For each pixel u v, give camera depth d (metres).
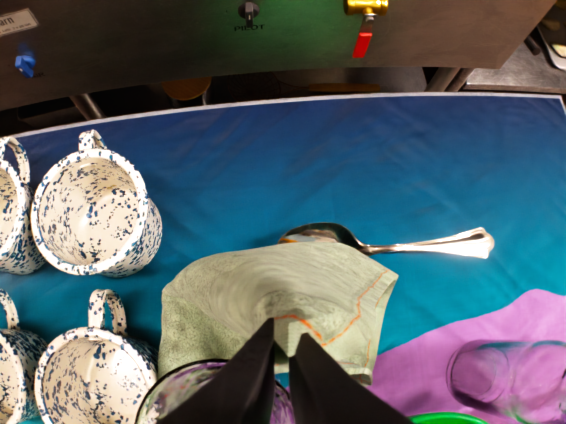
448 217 0.372
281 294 0.130
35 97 0.710
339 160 0.381
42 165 0.368
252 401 0.081
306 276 0.162
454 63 0.770
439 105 0.401
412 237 0.366
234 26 0.622
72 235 0.337
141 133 0.380
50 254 0.270
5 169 0.284
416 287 0.355
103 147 0.340
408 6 0.601
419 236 0.366
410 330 0.345
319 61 0.743
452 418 0.251
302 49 0.702
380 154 0.384
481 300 0.354
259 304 0.136
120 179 0.336
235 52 0.690
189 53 0.675
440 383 0.334
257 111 0.389
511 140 0.396
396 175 0.379
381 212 0.370
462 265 0.361
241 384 0.084
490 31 0.662
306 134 0.385
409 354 0.340
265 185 0.372
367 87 1.092
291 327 0.106
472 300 0.354
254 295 0.142
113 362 0.326
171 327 0.296
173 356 0.283
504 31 0.660
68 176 0.301
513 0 0.572
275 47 0.689
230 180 0.372
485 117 0.401
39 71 0.636
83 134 0.310
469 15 0.620
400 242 0.364
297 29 0.646
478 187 0.381
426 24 0.647
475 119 0.399
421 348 0.342
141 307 0.341
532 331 0.348
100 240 0.351
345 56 0.733
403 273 0.357
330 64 0.755
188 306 0.310
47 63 0.621
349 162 0.380
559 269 0.364
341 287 0.179
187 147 0.378
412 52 0.730
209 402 0.077
